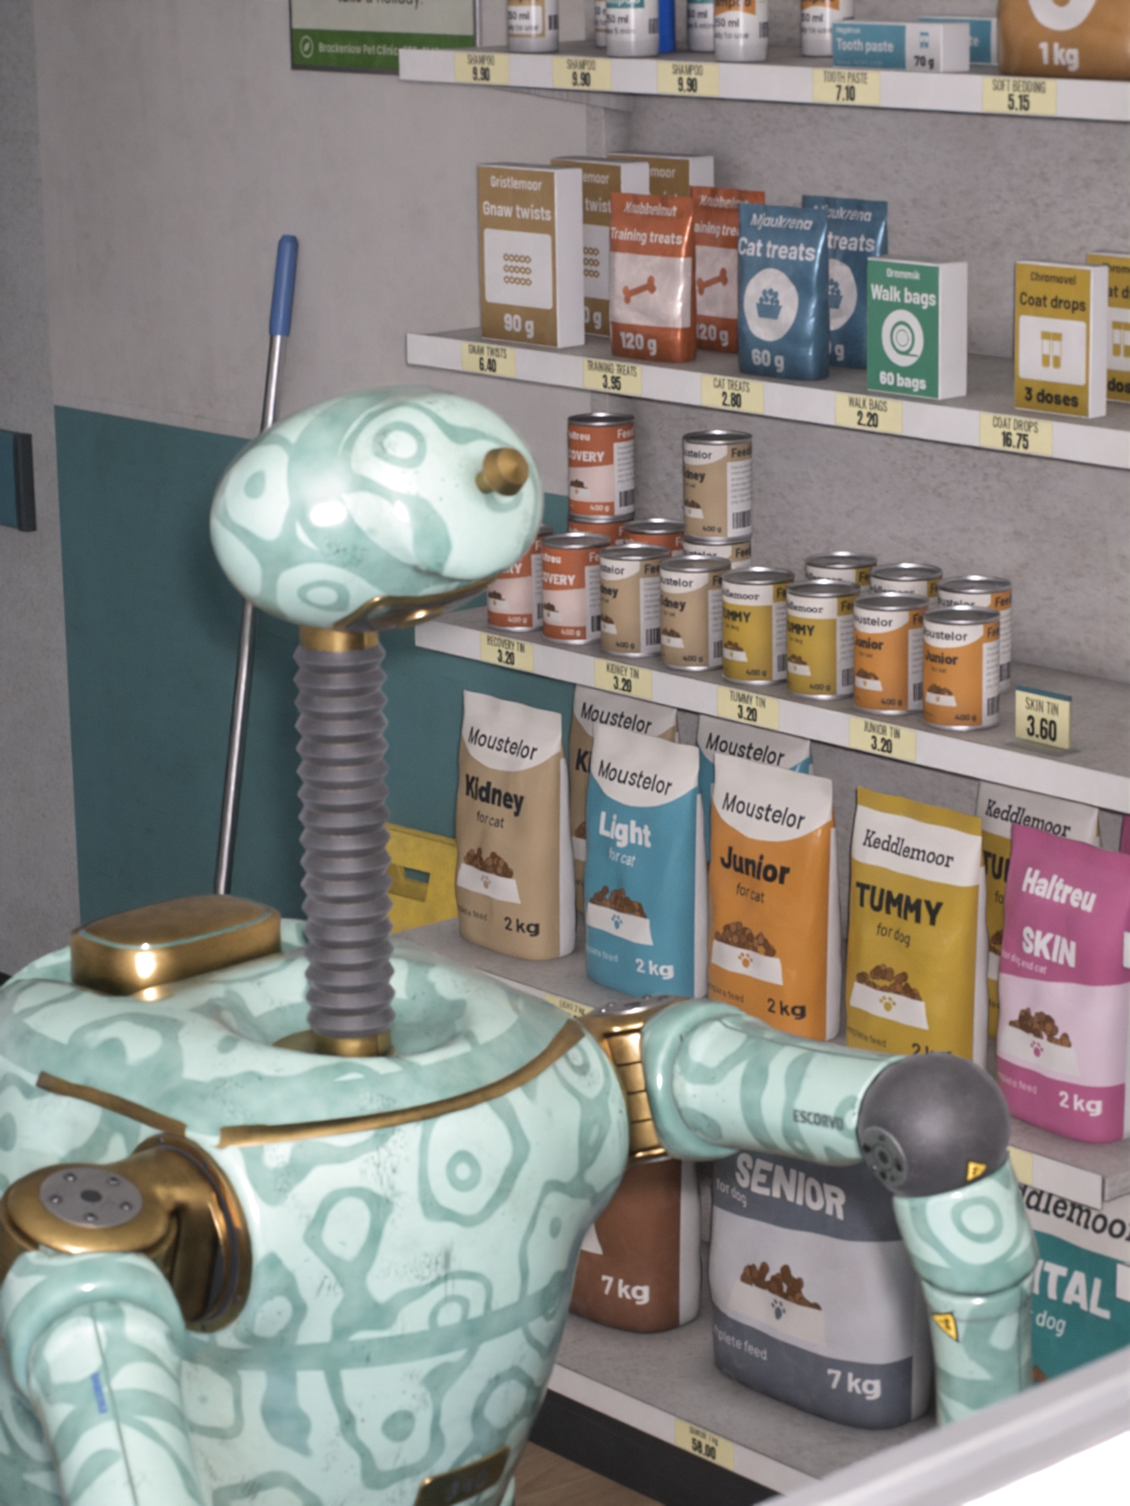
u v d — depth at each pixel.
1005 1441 0.772
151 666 5.179
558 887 4.073
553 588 3.986
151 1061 1.773
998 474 3.851
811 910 3.746
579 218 3.927
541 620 4.066
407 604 1.705
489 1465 1.830
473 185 4.469
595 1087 1.853
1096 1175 3.391
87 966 1.888
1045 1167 3.439
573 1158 1.824
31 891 5.529
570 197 3.914
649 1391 3.992
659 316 3.808
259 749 5.014
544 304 3.944
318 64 4.644
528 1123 1.794
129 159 5.008
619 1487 4.059
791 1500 0.740
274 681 4.960
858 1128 1.766
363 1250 1.735
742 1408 3.944
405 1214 1.742
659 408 4.232
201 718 5.107
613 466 4.097
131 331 5.075
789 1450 3.839
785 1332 3.917
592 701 4.227
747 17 3.659
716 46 3.683
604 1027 1.913
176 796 5.188
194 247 4.928
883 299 3.563
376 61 4.555
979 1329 1.765
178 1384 1.621
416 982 1.875
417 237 4.567
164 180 4.954
